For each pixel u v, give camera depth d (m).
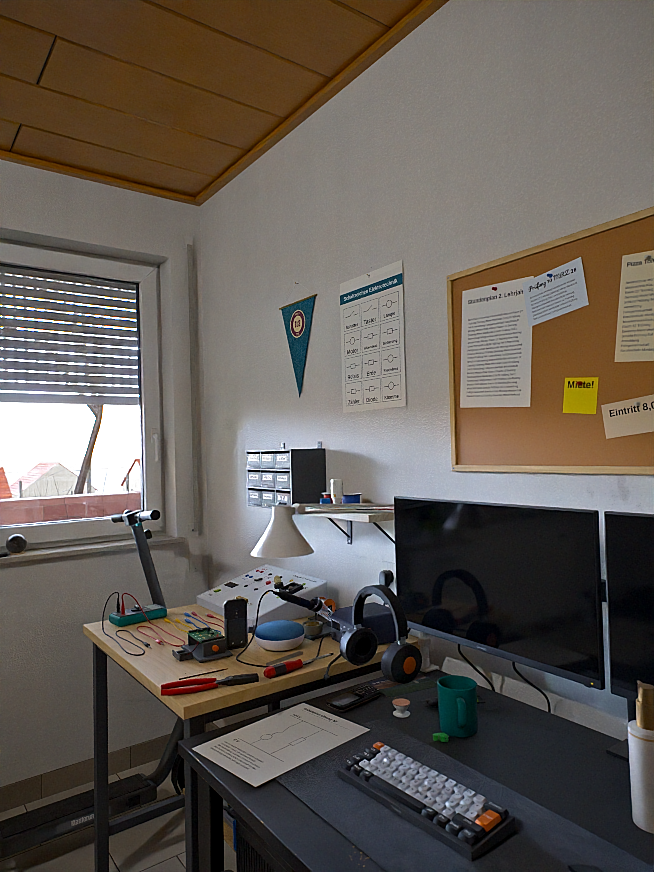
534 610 1.215
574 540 1.143
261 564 2.448
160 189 2.728
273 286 2.344
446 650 1.642
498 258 1.487
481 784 1.069
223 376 2.701
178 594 2.768
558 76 1.354
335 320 2.025
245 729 1.302
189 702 1.305
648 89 1.198
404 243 1.753
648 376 1.193
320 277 2.091
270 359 2.370
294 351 2.217
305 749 1.203
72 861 2.045
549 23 1.372
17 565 2.392
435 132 1.651
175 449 2.776
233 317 2.616
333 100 2.018
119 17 1.674
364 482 1.913
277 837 0.943
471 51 1.549
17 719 2.382
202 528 2.843
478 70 1.532
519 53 1.435
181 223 2.822
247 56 1.843
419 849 0.903
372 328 1.864
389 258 1.805
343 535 2.005
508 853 0.891
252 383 2.488
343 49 1.822
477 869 0.859
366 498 1.906
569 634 1.155
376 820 0.973
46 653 2.446
